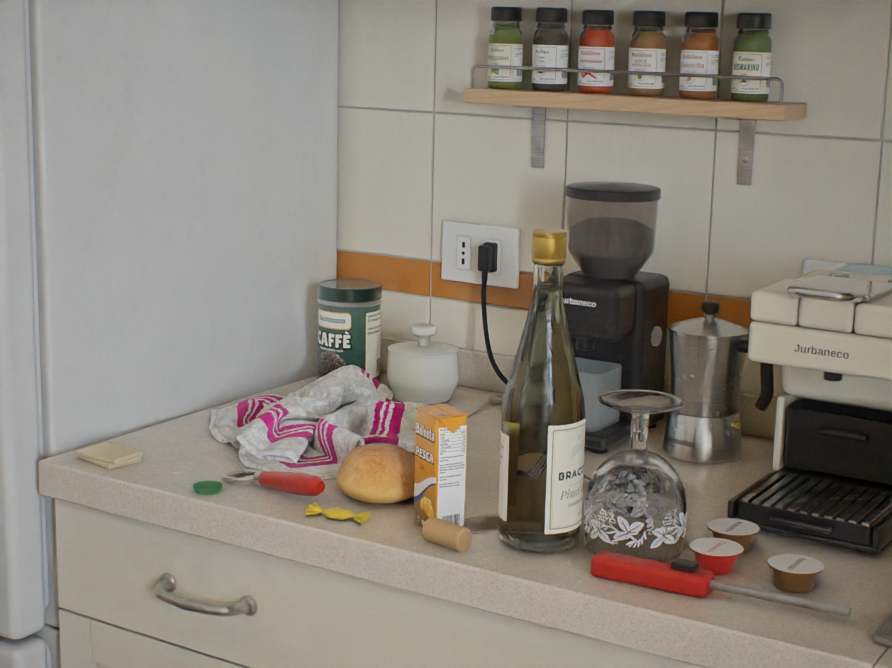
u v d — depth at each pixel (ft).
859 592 4.318
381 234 6.807
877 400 4.903
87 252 5.583
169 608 5.262
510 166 6.392
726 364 5.482
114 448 5.456
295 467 5.343
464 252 6.541
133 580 5.336
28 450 5.459
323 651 4.912
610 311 5.591
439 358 6.238
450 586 4.504
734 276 5.931
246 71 6.220
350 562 4.695
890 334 4.525
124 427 5.874
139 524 5.273
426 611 4.658
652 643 4.164
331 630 4.878
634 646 4.197
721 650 4.054
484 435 5.861
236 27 6.131
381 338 6.824
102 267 5.660
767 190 5.801
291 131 6.527
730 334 5.463
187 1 5.865
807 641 3.966
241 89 6.208
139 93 5.707
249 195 6.341
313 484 4.951
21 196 5.276
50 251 5.426
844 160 5.621
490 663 4.560
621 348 5.808
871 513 4.875
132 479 5.207
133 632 5.390
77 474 5.296
